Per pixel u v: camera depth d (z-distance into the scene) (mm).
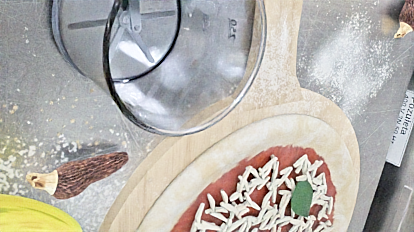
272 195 391
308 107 394
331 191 459
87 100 276
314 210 453
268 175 385
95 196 304
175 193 321
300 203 415
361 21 417
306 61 389
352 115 464
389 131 527
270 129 355
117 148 302
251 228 399
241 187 360
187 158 328
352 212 516
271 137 359
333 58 411
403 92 515
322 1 375
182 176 323
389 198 580
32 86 252
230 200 361
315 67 399
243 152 345
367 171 528
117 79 273
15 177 264
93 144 289
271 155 374
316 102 398
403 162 562
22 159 263
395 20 452
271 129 356
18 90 248
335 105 418
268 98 358
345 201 474
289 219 422
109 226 307
